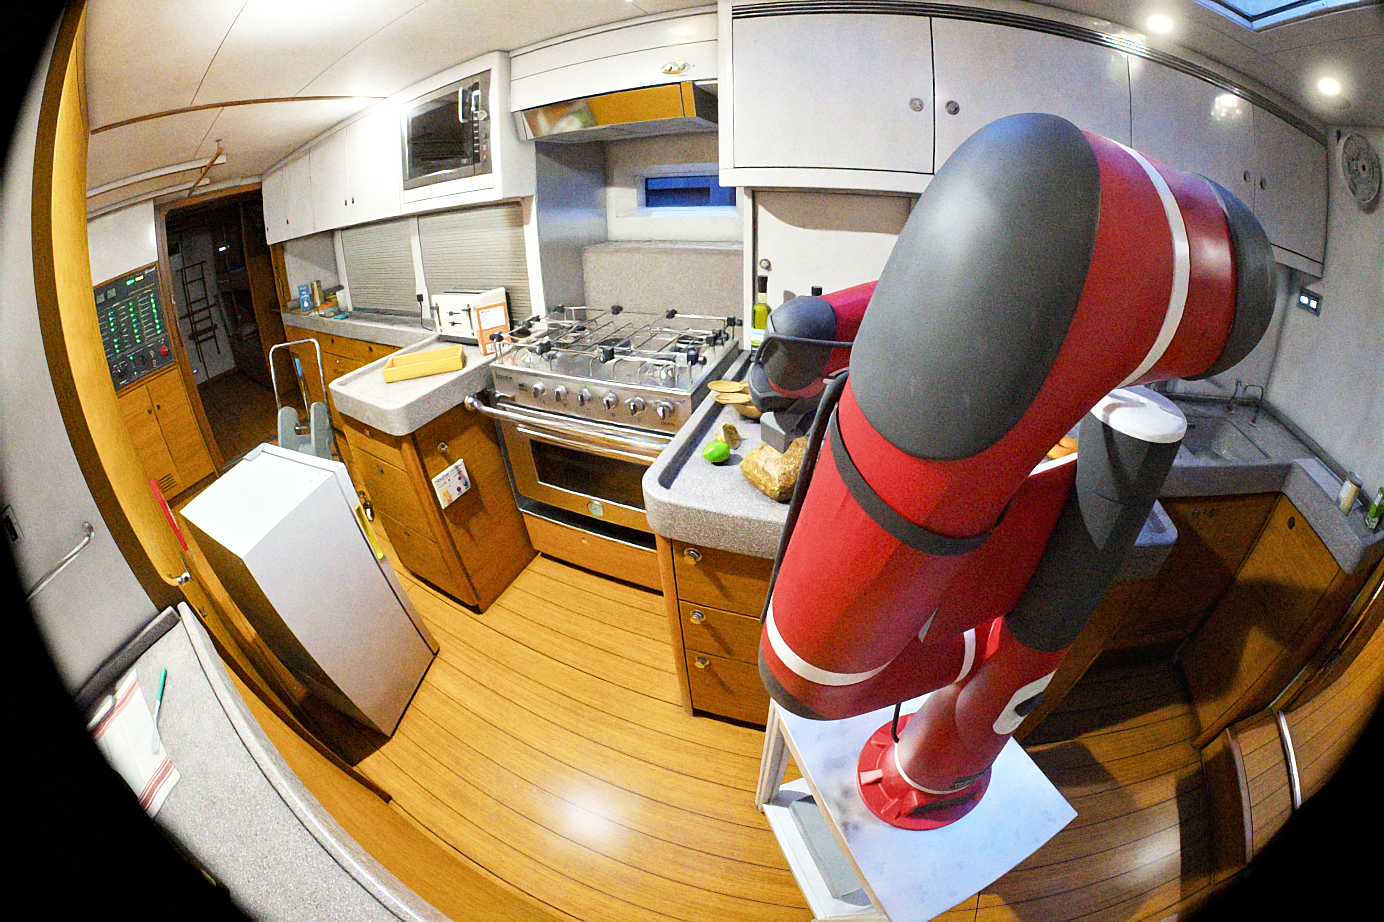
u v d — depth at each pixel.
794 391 0.566
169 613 0.260
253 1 0.395
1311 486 0.466
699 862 0.661
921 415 0.140
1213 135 0.697
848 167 1.106
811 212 1.374
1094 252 0.100
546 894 0.493
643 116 1.326
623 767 0.950
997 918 0.311
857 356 0.180
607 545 1.596
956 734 0.332
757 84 1.098
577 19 1.141
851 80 1.026
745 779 0.927
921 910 0.207
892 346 0.152
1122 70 0.763
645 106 1.304
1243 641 0.547
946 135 1.001
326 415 1.665
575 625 1.480
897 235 1.317
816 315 0.502
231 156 1.354
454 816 0.657
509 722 1.039
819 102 1.070
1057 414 0.117
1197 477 0.721
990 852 0.264
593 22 1.186
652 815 0.801
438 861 0.367
